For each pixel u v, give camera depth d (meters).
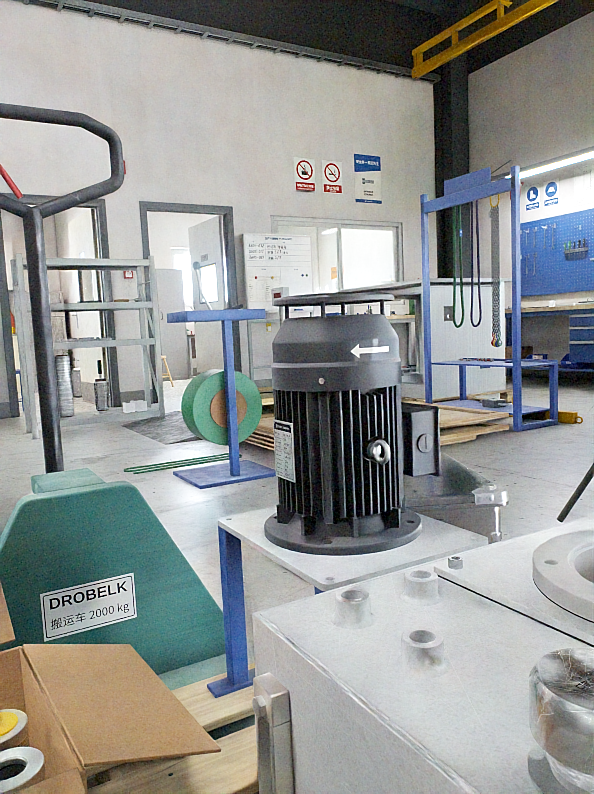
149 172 6.752
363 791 0.478
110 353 6.673
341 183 7.956
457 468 1.689
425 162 8.603
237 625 1.093
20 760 0.658
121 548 1.211
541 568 0.634
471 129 8.455
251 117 7.292
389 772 0.445
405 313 8.609
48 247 9.650
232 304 7.327
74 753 0.644
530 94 7.605
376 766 0.459
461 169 8.485
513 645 0.544
